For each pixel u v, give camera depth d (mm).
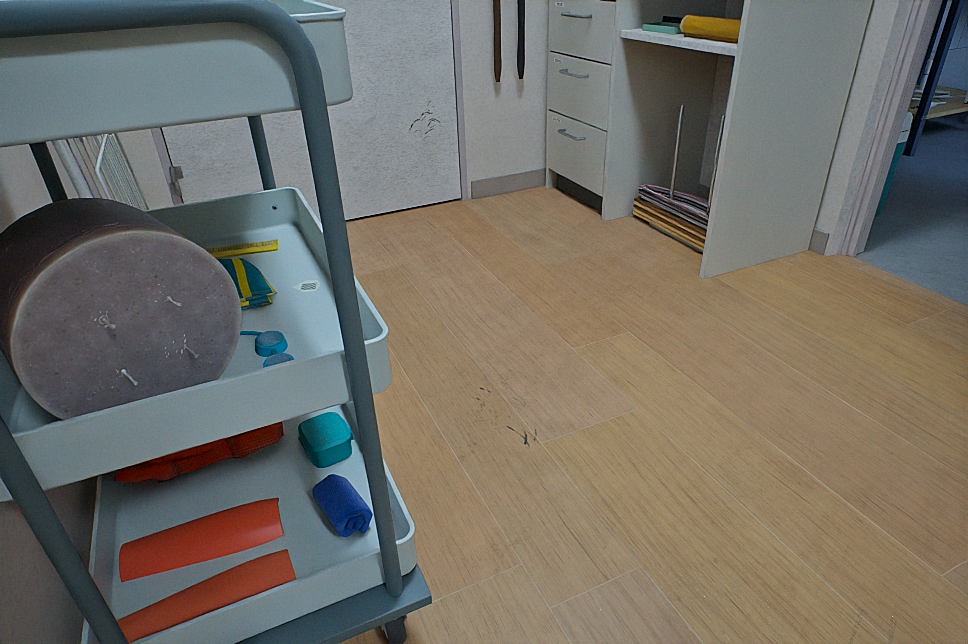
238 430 616
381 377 661
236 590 786
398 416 1291
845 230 1829
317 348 745
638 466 1146
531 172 2432
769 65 1506
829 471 1120
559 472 1140
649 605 907
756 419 1246
